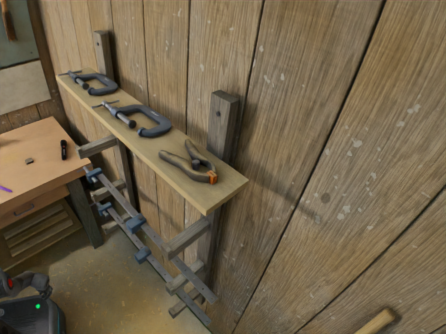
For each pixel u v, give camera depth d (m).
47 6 1.233
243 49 0.512
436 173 0.356
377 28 0.334
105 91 0.817
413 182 0.387
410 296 0.468
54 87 1.682
